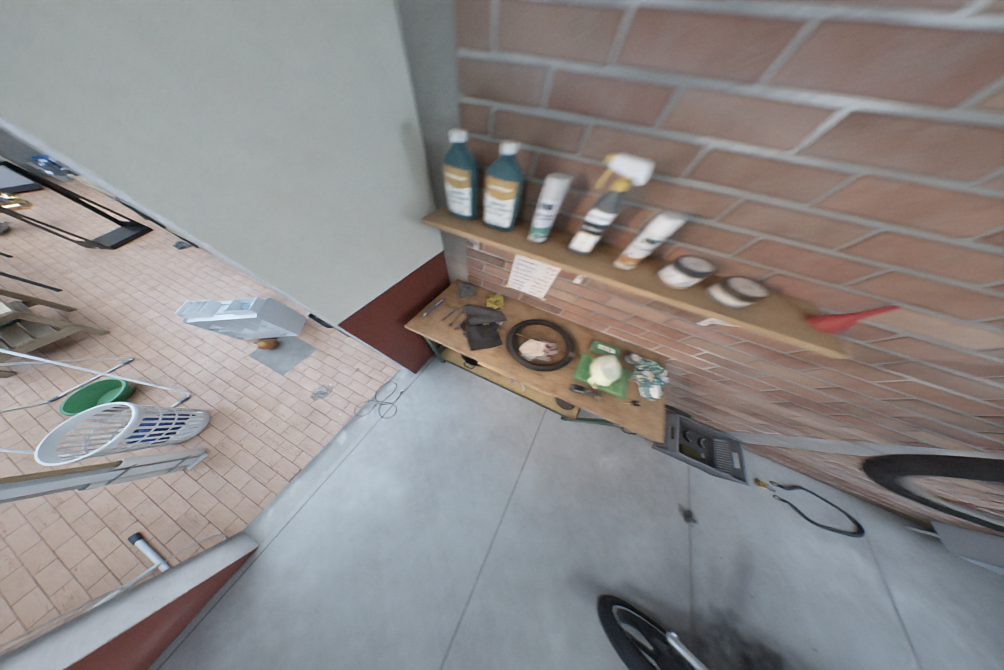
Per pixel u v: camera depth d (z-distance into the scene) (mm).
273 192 406
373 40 413
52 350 1555
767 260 502
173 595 758
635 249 501
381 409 1486
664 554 1147
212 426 1343
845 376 674
